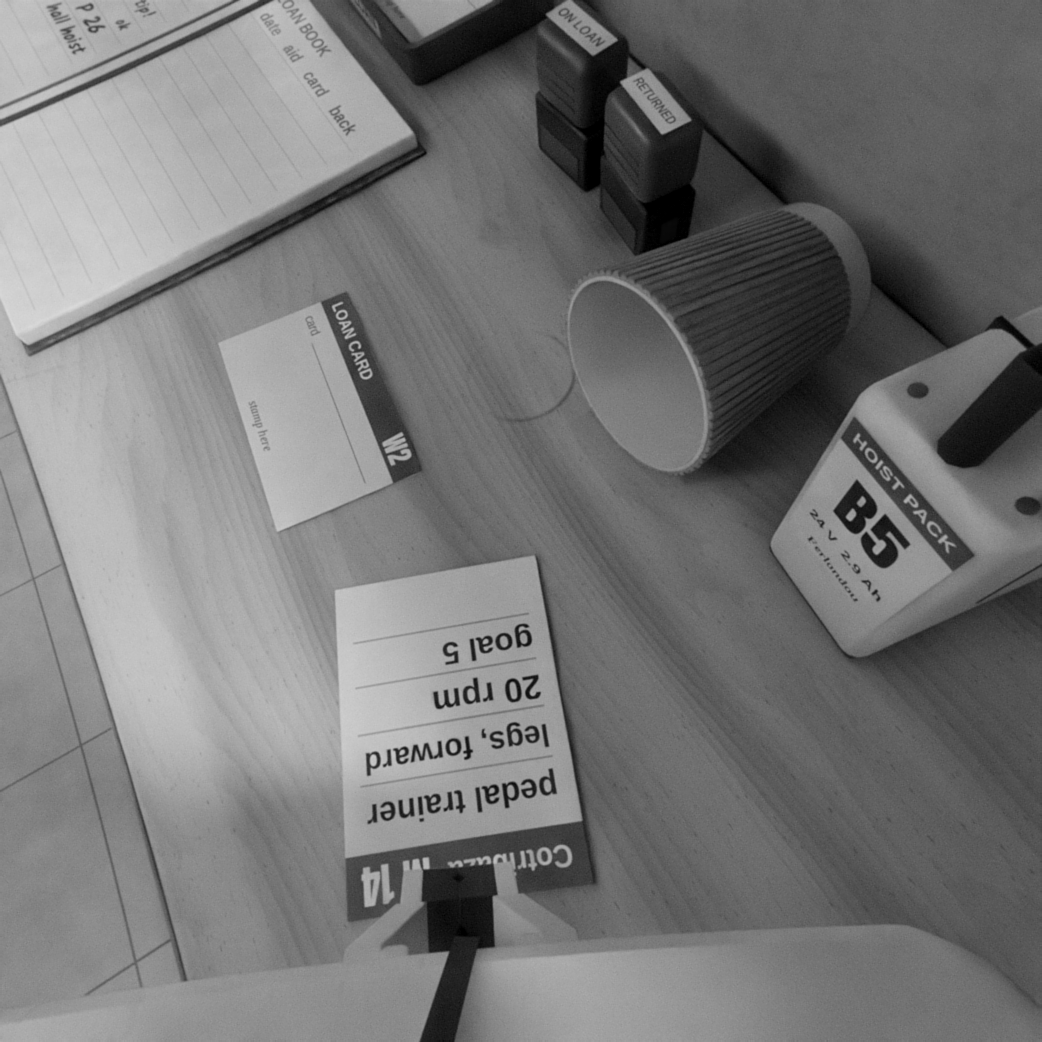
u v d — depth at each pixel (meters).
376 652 0.351
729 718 0.321
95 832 1.115
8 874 1.108
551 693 0.332
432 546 0.373
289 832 0.326
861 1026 0.126
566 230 0.447
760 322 0.305
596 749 0.323
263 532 0.390
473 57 0.517
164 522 0.400
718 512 0.361
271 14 0.544
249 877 0.321
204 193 0.480
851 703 0.318
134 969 1.034
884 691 0.318
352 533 0.382
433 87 0.514
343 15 0.557
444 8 0.537
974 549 0.213
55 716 1.197
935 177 0.357
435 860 0.311
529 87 0.501
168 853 0.330
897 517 0.238
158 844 0.332
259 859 0.323
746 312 0.301
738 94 0.445
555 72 0.408
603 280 0.315
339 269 0.459
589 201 0.454
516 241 0.449
